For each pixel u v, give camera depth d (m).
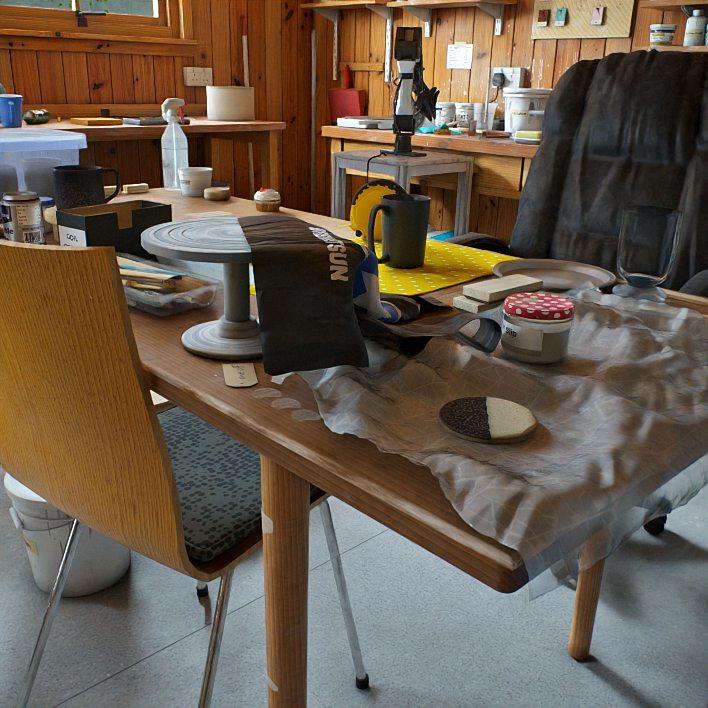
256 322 0.951
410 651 1.508
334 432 0.721
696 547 1.871
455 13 3.561
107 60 3.512
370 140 3.313
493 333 0.947
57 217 1.287
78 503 1.031
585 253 1.996
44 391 0.954
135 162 3.741
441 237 3.430
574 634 1.484
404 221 1.306
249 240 0.843
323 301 0.787
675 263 1.872
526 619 1.606
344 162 2.927
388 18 3.822
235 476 1.192
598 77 1.995
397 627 1.573
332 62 4.211
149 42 3.612
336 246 0.814
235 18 3.907
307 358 0.803
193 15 3.745
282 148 4.336
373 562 1.781
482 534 0.565
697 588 1.718
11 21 3.209
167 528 0.944
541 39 3.271
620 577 1.750
